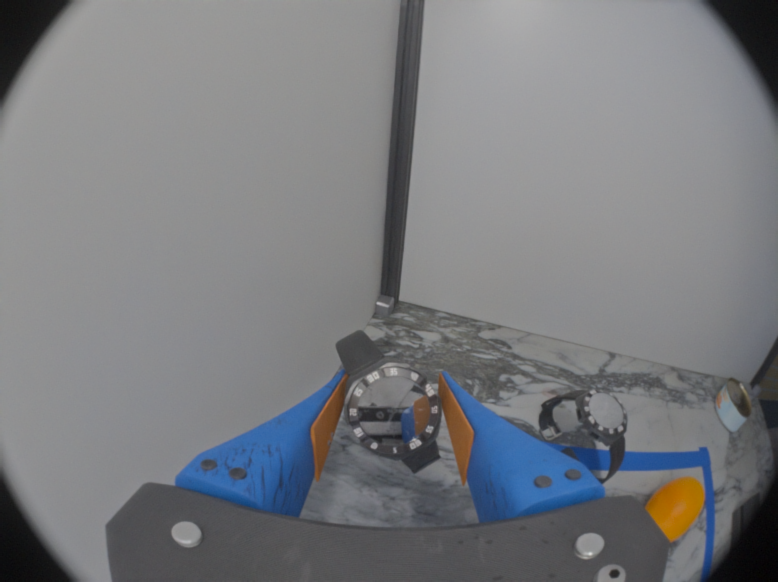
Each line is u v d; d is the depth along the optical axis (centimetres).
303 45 11.7
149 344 8.7
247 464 5.9
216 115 9.0
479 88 24.0
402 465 21.4
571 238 28.4
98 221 5.7
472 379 29.5
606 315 30.9
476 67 22.8
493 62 22.0
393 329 35.4
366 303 33.7
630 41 14.2
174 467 9.9
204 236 10.6
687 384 26.2
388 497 19.0
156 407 9.1
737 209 15.8
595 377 29.3
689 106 14.3
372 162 25.4
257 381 16.4
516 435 7.9
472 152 27.8
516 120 24.5
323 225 20.2
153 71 5.4
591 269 29.1
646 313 28.4
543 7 16.4
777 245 11.9
